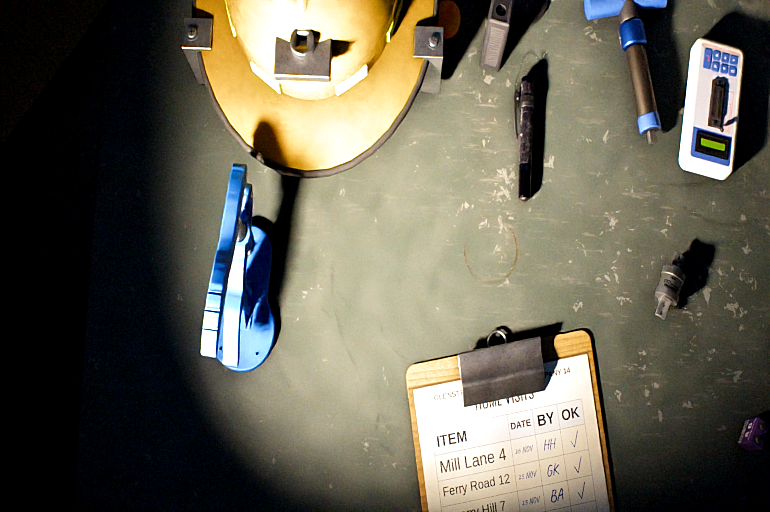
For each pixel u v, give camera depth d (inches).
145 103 48.17
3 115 82.90
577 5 48.79
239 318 43.10
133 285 46.76
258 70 42.73
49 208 81.89
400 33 43.96
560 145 47.67
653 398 45.73
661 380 45.86
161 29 48.77
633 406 45.69
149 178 47.58
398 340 46.26
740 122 47.80
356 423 45.68
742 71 47.10
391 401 45.82
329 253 46.93
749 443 43.86
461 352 45.33
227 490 45.24
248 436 45.62
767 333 46.16
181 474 45.36
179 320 46.48
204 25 44.12
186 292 46.69
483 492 44.96
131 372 46.12
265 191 47.43
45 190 82.14
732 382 45.81
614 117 47.87
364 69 42.68
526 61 48.35
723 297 46.45
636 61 47.19
